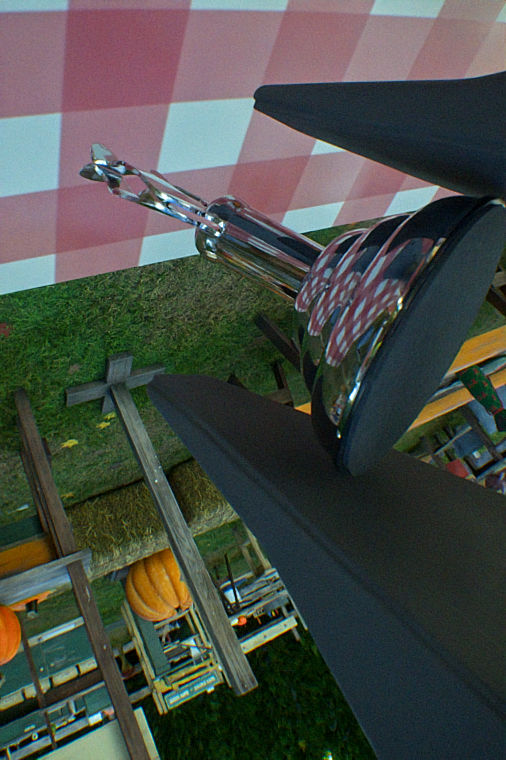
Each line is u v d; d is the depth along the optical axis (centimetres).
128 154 16.6
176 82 15.4
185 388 7.9
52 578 168.5
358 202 24.3
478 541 6.7
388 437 7.2
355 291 5.8
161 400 7.6
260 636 1118.2
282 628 1137.3
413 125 5.6
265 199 21.3
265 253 7.7
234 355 252.0
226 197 8.4
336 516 6.1
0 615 156.1
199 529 337.1
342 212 24.4
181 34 14.3
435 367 7.4
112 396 217.4
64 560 161.8
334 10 15.8
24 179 15.6
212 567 755.6
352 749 1104.4
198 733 1039.3
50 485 176.9
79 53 13.5
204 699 1083.2
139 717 144.6
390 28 17.3
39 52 13.0
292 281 7.5
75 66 13.7
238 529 597.6
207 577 178.7
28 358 183.3
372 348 5.3
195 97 16.1
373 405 5.7
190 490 323.0
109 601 620.0
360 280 5.8
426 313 5.7
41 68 13.3
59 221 17.4
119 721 139.5
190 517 325.3
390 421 6.8
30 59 13.0
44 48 12.9
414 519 6.7
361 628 5.2
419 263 5.4
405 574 5.5
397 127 5.7
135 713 145.0
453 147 5.3
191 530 331.1
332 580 5.5
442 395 293.8
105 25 13.2
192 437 7.1
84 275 19.9
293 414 8.4
